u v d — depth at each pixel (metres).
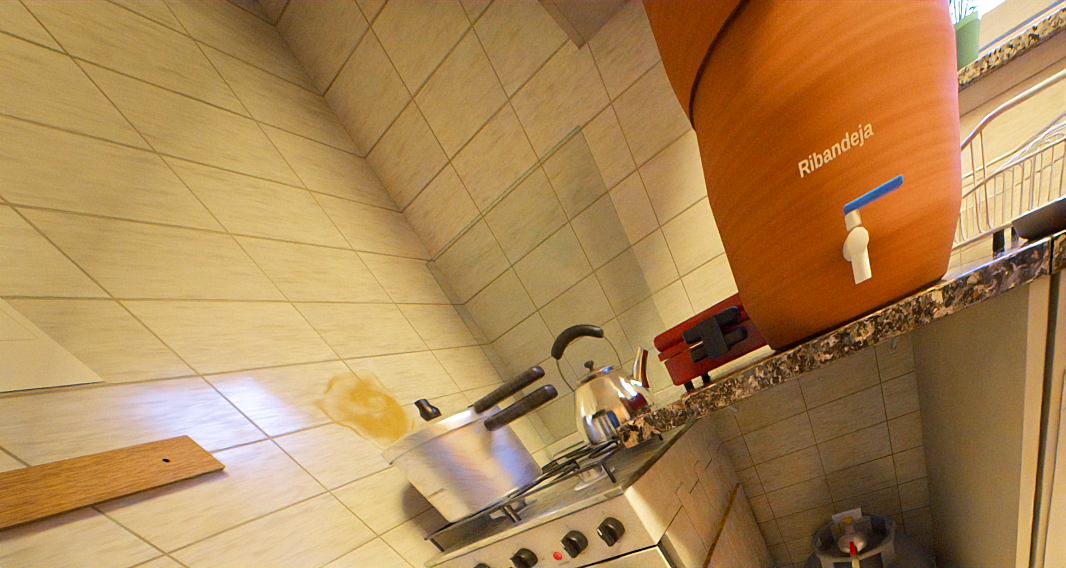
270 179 0.594
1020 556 0.529
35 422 0.370
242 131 0.572
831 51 0.245
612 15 0.581
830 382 0.891
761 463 1.054
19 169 0.388
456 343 0.861
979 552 0.698
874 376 0.867
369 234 0.725
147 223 0.466
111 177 0.445
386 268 0.743
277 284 0.577
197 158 0.519
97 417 0.405
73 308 0.404
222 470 0.485
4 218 0.375
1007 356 0.416
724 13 0.253
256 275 0.556
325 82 0.680
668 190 0.712
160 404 0.448
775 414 0.960
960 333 0.533
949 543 0.926
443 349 0.827
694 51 0.280
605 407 0.702
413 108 0.687
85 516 0.386
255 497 0.509
